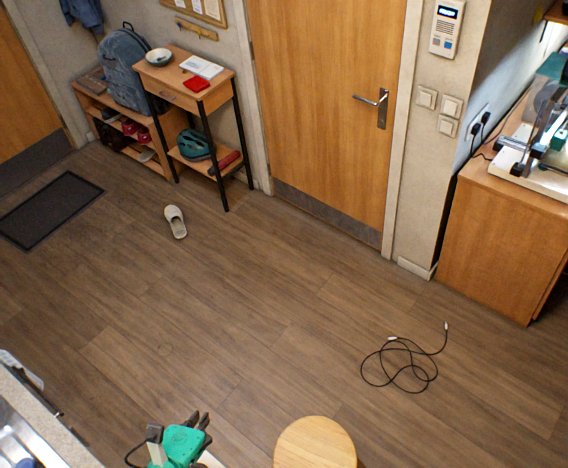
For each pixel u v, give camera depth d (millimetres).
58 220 3258
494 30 1837
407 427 2323
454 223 2438
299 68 2416
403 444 2278
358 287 2809
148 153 3556
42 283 2958
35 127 3388
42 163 3537
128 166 3558
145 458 2308
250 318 2724
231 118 3033
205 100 2643
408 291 2775
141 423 2408
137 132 3238
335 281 2843
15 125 3280
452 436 2289
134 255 3049
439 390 2422
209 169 3028
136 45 2910
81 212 3298
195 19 2669
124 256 3048
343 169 2680
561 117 2063
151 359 2610
